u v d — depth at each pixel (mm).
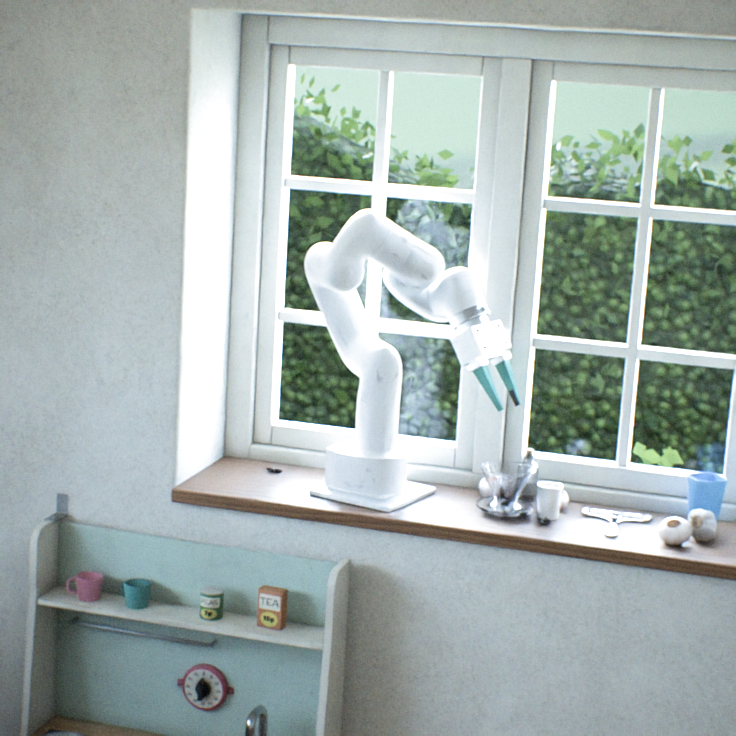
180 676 3147
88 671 3202
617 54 2990
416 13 2819
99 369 3110
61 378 3136
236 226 3258
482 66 3085
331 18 3129
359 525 2991
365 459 3052
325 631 2943
